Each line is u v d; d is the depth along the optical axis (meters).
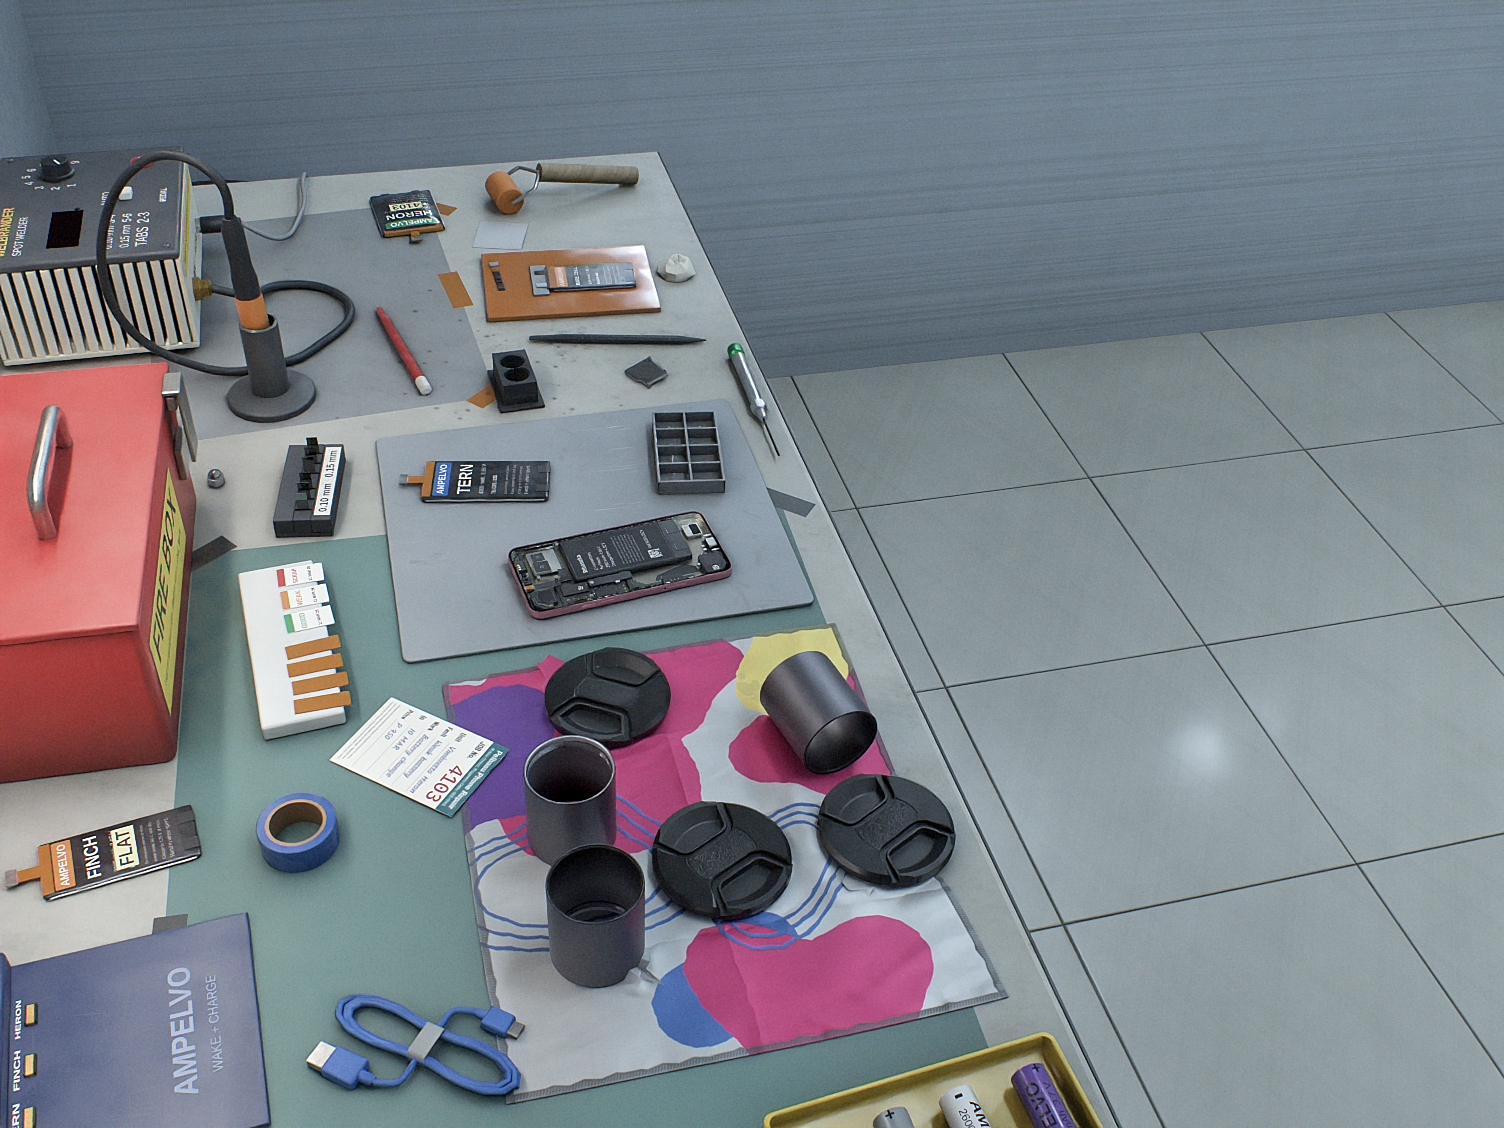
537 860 0.861
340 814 0.880
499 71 2.158
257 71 2.069
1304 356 2.786
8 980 0.775
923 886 0.861
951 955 0.827
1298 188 2.673
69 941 0.806
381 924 0.824
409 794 0.892
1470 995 1.742
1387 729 2.064
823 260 2.510
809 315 2.574
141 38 2.001
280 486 1.084
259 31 2.035
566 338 1.271
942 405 2.603
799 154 2.371
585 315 1.306
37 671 0.835
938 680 2.091
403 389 1.211
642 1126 0.742
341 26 2.060
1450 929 1.812
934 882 0.863
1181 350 2.779
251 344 1.144
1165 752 2.010
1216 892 1.840
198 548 1.052
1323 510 2.431
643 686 0.958
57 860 0.841
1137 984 1.731
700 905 0.833
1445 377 2.756
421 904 0.835
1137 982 1.733
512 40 2.134
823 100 2.321
